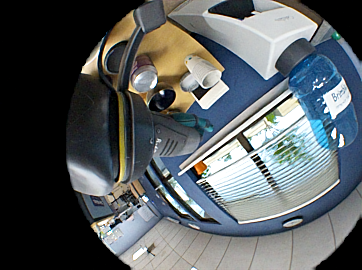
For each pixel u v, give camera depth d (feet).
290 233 1.910
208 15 0.358
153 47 0.347
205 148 2.314
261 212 2.504
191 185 3.135
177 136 0.260
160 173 4.606
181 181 3.336
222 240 3.767
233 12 0.366
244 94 1.676
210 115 2.069
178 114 0.289
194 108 2.172
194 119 0.358
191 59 0.685
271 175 2.039
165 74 0.750
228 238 3.781
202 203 3.308
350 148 0.718
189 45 0.576
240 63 1.486
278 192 2.020
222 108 1.923
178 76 0.924
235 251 2.477
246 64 1.453
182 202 4.537
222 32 0.697
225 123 1.993
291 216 1.954
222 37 0.870
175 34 0.356
